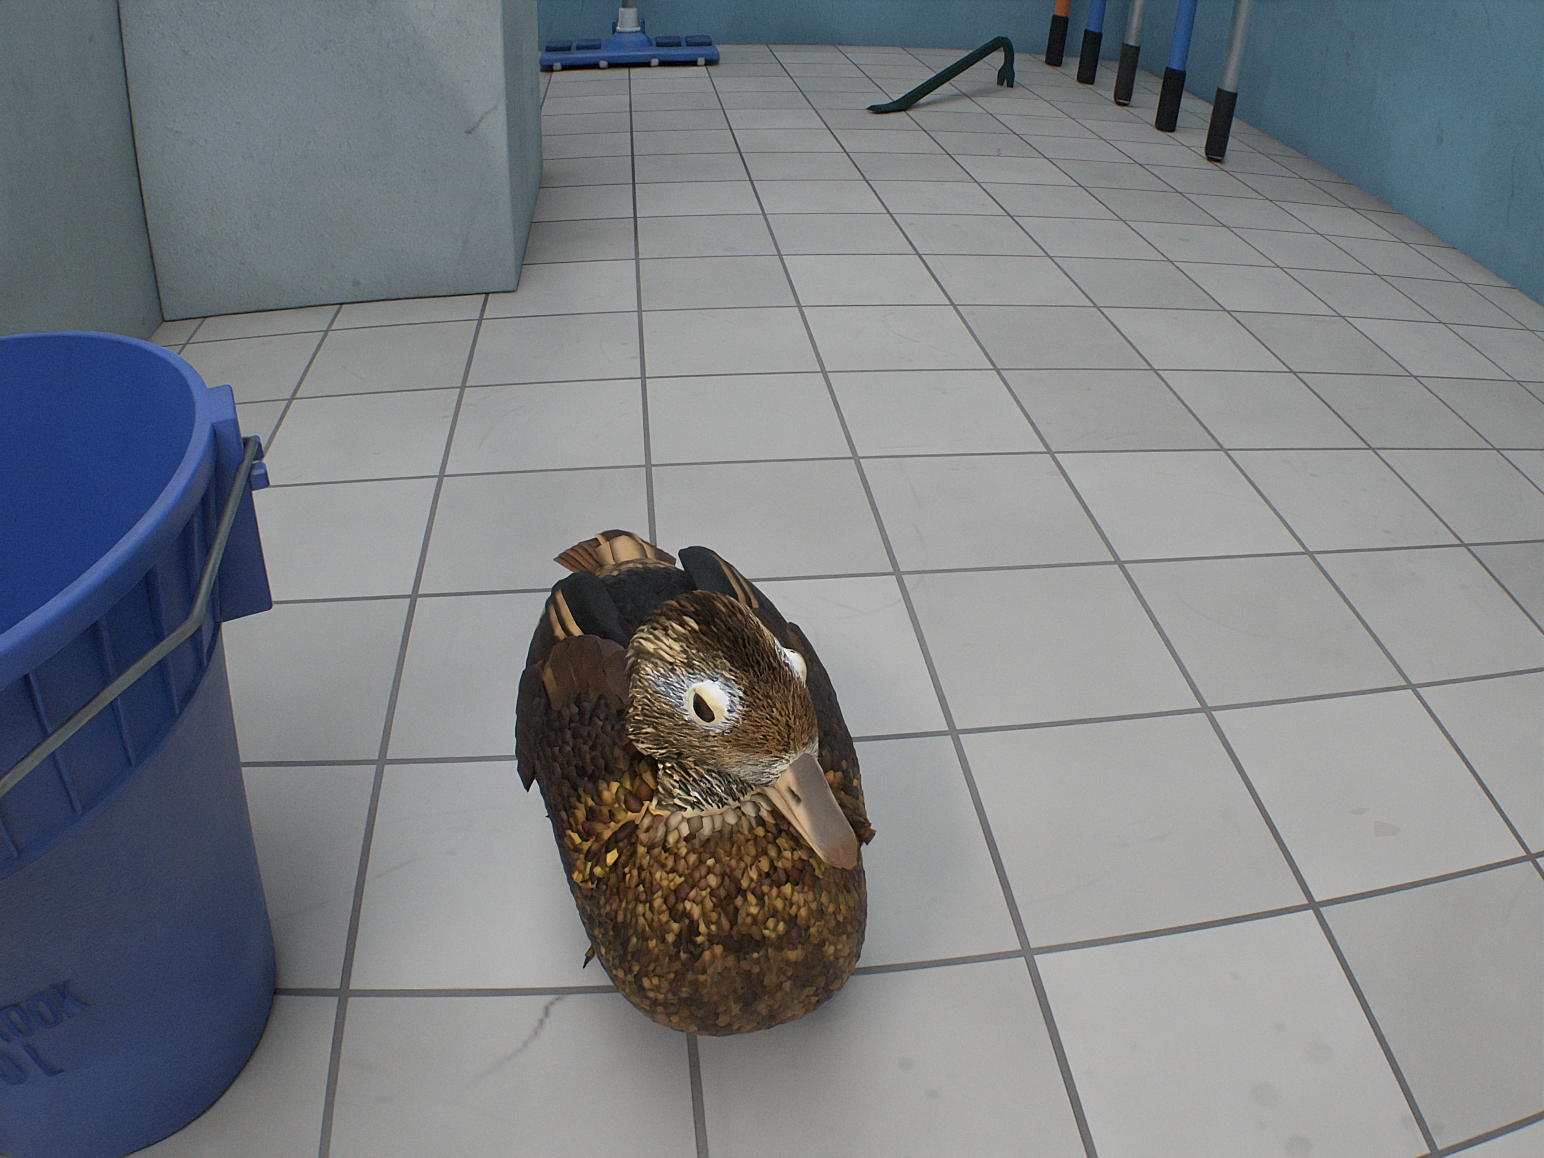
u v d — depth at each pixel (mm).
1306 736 624
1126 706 647
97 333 421
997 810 581
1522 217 1306
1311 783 592
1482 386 1053
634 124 1768
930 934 516
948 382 989
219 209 1057
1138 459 887
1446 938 496
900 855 556
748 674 354
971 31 2473
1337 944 500
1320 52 1739
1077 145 1747
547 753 414
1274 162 1780
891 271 1212
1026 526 802
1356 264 1347
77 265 901
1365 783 590
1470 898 516
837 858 350
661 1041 466
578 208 1387
